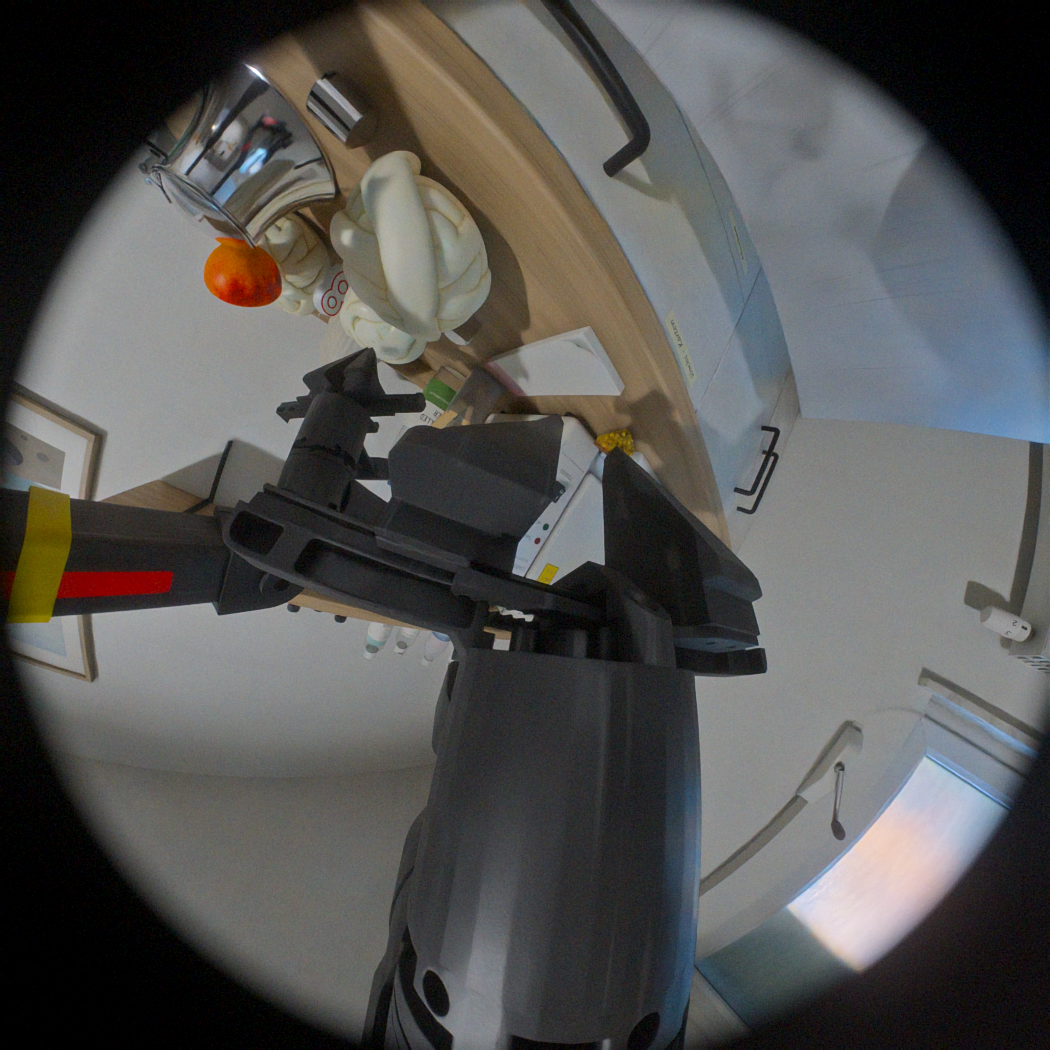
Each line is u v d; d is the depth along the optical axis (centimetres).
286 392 36.4
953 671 21.8
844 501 50.9
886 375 8.4
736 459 38.7
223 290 11.4
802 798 32.2
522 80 5.7
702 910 30.5
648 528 8.2
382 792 77.6
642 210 12.9
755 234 7.7
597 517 41.0
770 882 26.6
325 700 61.4
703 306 20.2
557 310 17.2
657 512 8.0
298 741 59.1
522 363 26.1
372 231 8.6
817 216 5.3
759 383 35.2
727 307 22.7
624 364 19.2
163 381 22.2
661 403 21.0
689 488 33.8
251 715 47.9
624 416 27.0
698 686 61.9
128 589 6.1
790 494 62.7
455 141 7.0
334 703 63.5
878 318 6.7
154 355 19.7
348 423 18.5
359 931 30.1
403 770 92.3
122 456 20.4
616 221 12.4
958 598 25.1
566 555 40.0
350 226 8.3
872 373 9.0
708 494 32.1
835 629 44.0
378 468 25.1
